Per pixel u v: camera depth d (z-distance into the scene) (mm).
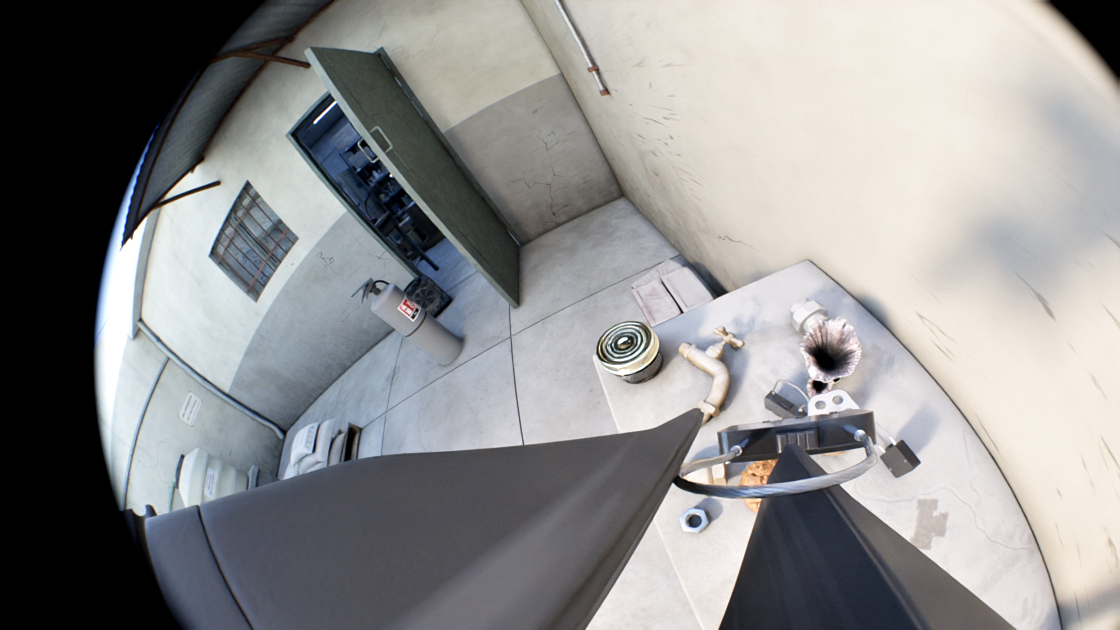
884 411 346
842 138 274
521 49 1115
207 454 880
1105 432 76
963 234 201
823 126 286
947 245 230
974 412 278
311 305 1750
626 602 782
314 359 2109
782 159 414
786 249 591
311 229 1342
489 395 1457
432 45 842
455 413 1467
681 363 484
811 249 505
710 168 673
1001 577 158
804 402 391
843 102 229
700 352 449
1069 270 97
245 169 613
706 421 420
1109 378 73
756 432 107
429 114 1234
